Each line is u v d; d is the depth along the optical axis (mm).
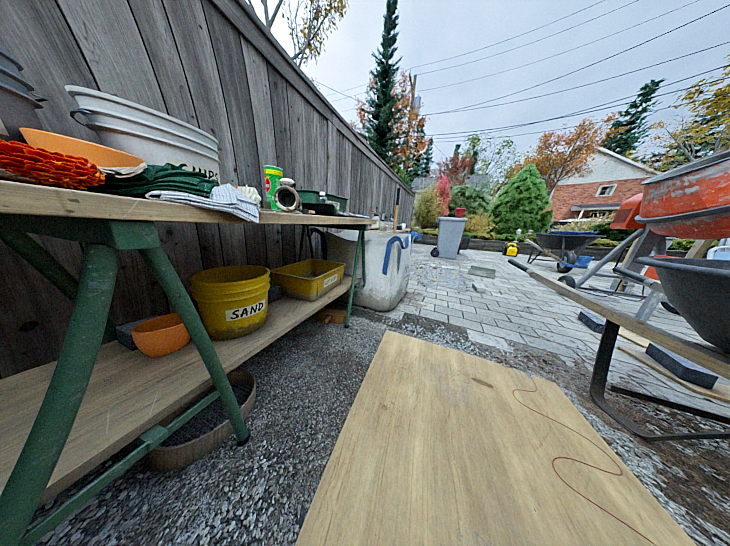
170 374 602
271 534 546
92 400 549
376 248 1507
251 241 1258
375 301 1573
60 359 364
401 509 580
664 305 2252
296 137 1486
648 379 1219
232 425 651
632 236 2148
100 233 361
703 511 736
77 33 744
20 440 491
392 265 1510
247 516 566
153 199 389
